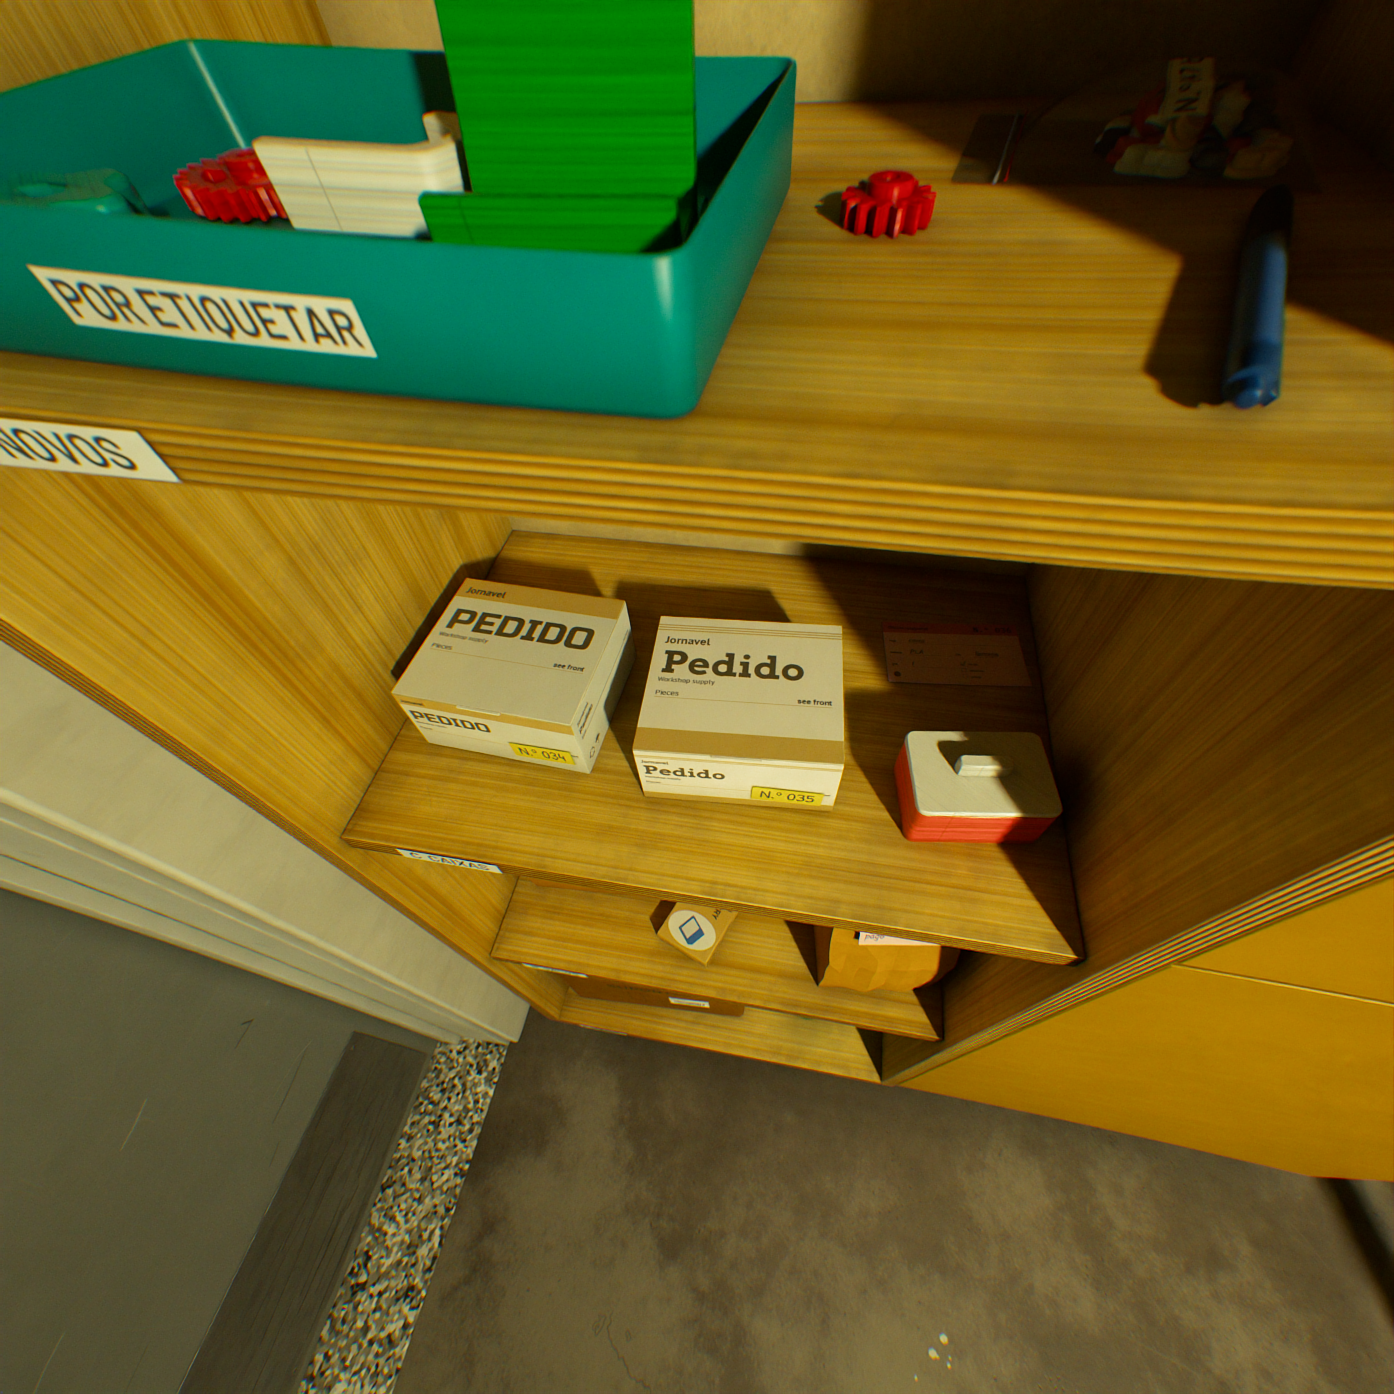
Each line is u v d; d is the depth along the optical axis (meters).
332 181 0.208
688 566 0.551
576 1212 0.842
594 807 0.415
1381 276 0.181
